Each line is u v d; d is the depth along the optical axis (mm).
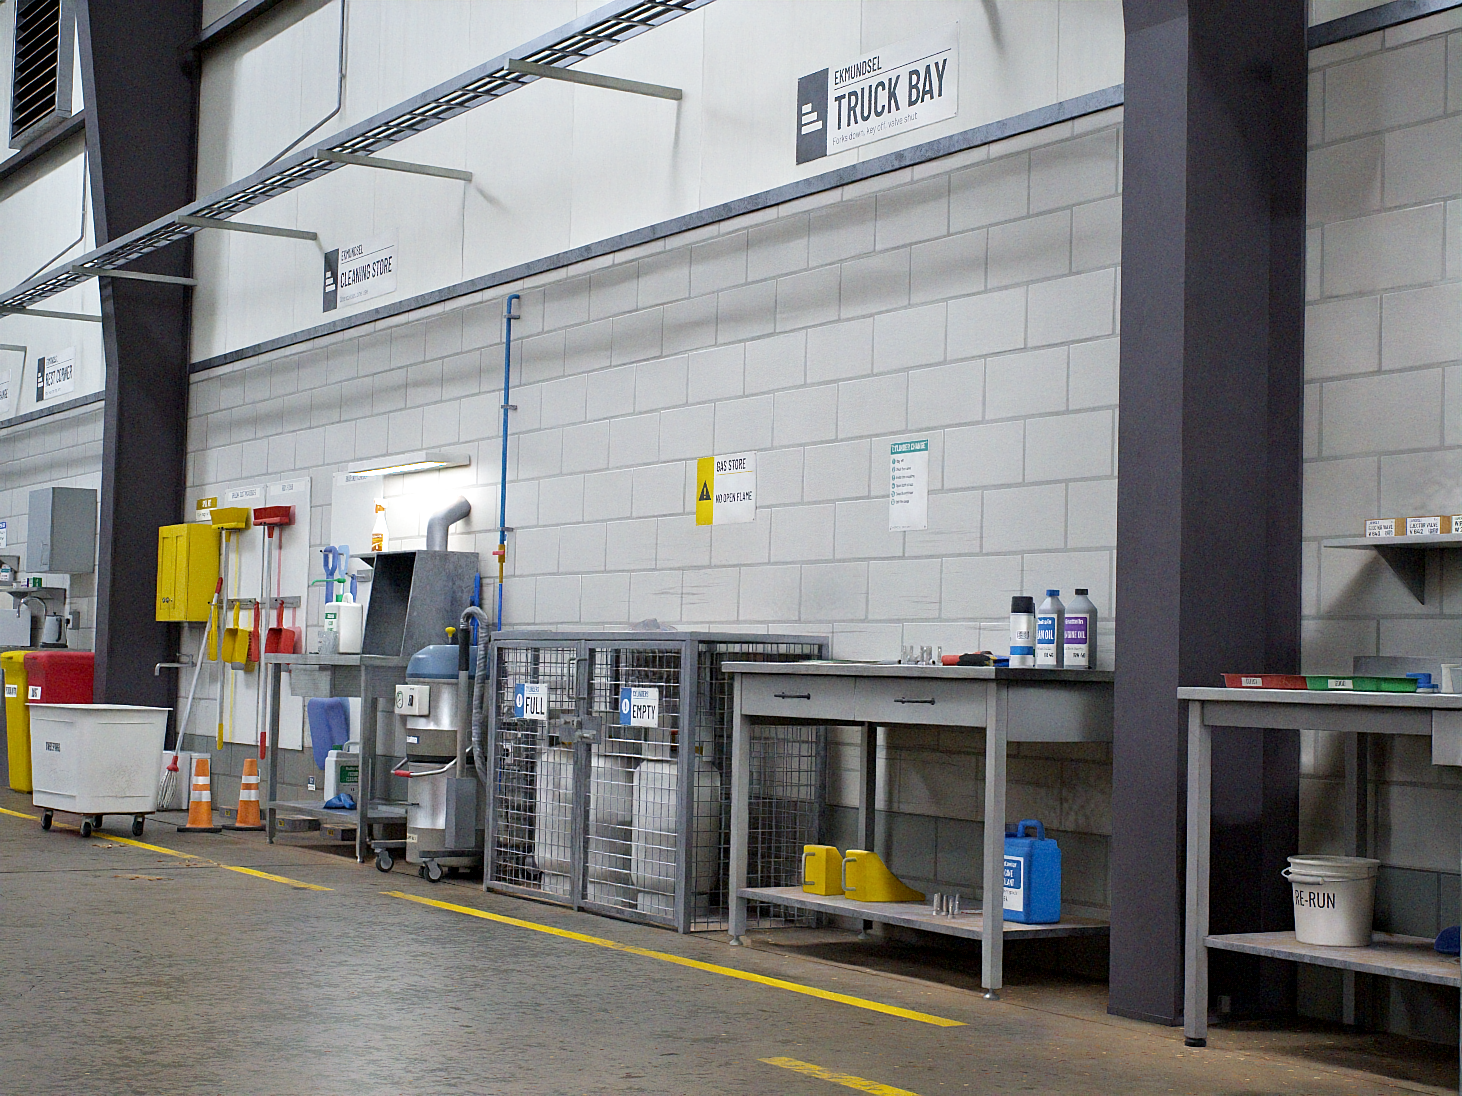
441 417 10807
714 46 8849
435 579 10182
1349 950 5335
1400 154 5908
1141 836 5961
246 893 8553
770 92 8491
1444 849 5678
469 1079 4836
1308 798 6066
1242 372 6187
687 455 8871
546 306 9944
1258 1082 5041
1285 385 6179
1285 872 6092
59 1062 4916
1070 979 6691
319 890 8732
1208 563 6099
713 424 8722
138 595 13816
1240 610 6155
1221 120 6175
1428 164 5828
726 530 8601
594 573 9463
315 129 11946
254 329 12998
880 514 7769
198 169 13962
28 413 16917
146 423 13876
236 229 12026
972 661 6442
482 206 10538
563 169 9871
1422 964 5100
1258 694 5357
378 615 10515
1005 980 6633
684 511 8873
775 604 8293
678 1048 5298
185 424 13883
